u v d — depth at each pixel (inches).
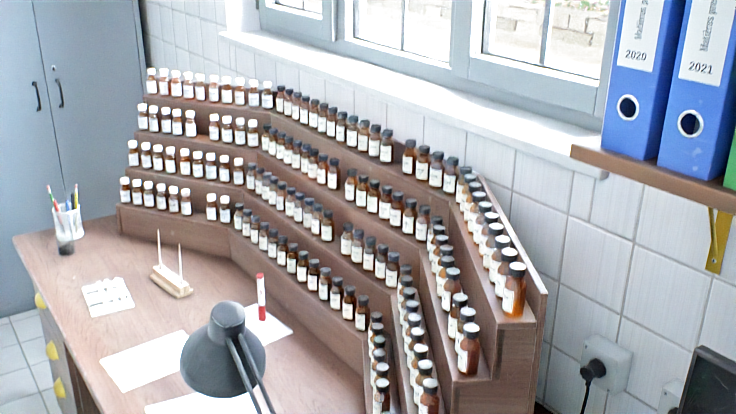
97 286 78.42
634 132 35.91
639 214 48.69
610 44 52.29
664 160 34.85
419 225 60.58
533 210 56.93
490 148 59.49
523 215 58.00
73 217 90.59
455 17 65.41
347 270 67.02
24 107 117.33
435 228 56.42
